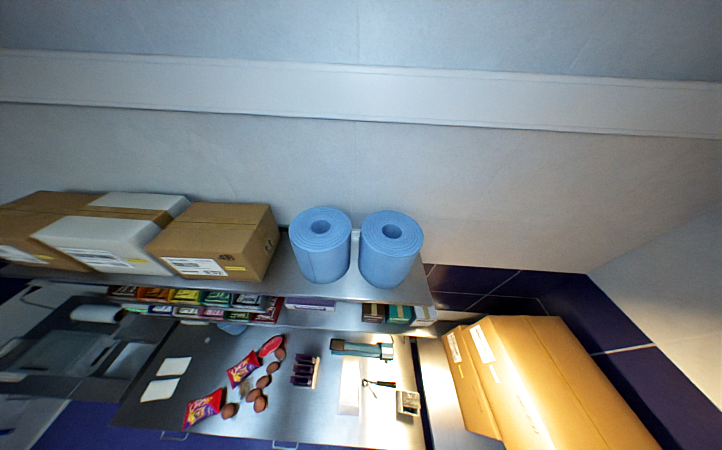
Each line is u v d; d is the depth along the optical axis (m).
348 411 0.991
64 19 0.356
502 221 0.674
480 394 0.895
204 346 1.223
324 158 0.535
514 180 0.551
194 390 1.065
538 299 1.112
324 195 0.634
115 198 0.587
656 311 0.679
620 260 0.779
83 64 0.366
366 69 0.346
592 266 0.846
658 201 0.575
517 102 0.370
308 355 1.113
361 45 0.358
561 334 0.828
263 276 0.603
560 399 0.668
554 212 0.630
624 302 0.760
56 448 1.419
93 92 0.401
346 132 0.478
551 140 0.463
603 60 0.354
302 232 0.507
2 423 1.309
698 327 0.595
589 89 0.348
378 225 0.538
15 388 1.045
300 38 0.356
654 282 0.688
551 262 0.842
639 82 0.337
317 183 0.600
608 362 0.796
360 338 1.289
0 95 0.416
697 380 0.591
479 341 0.928
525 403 0.683
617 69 0.362
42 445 1.427
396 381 1.126
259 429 0.965
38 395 1.028
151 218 0.525
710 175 0.505
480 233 0.728
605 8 0.309
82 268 0.585
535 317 0.879
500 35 0.338
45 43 0.383
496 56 0.358
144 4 0.336
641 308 0.715
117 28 0.361
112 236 0.472
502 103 0.372
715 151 0.460
